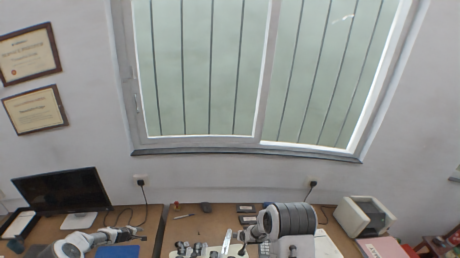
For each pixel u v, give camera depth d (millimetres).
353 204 1042
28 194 883
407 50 472
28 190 862
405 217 1508
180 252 940
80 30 413
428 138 844
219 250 995
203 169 1078
